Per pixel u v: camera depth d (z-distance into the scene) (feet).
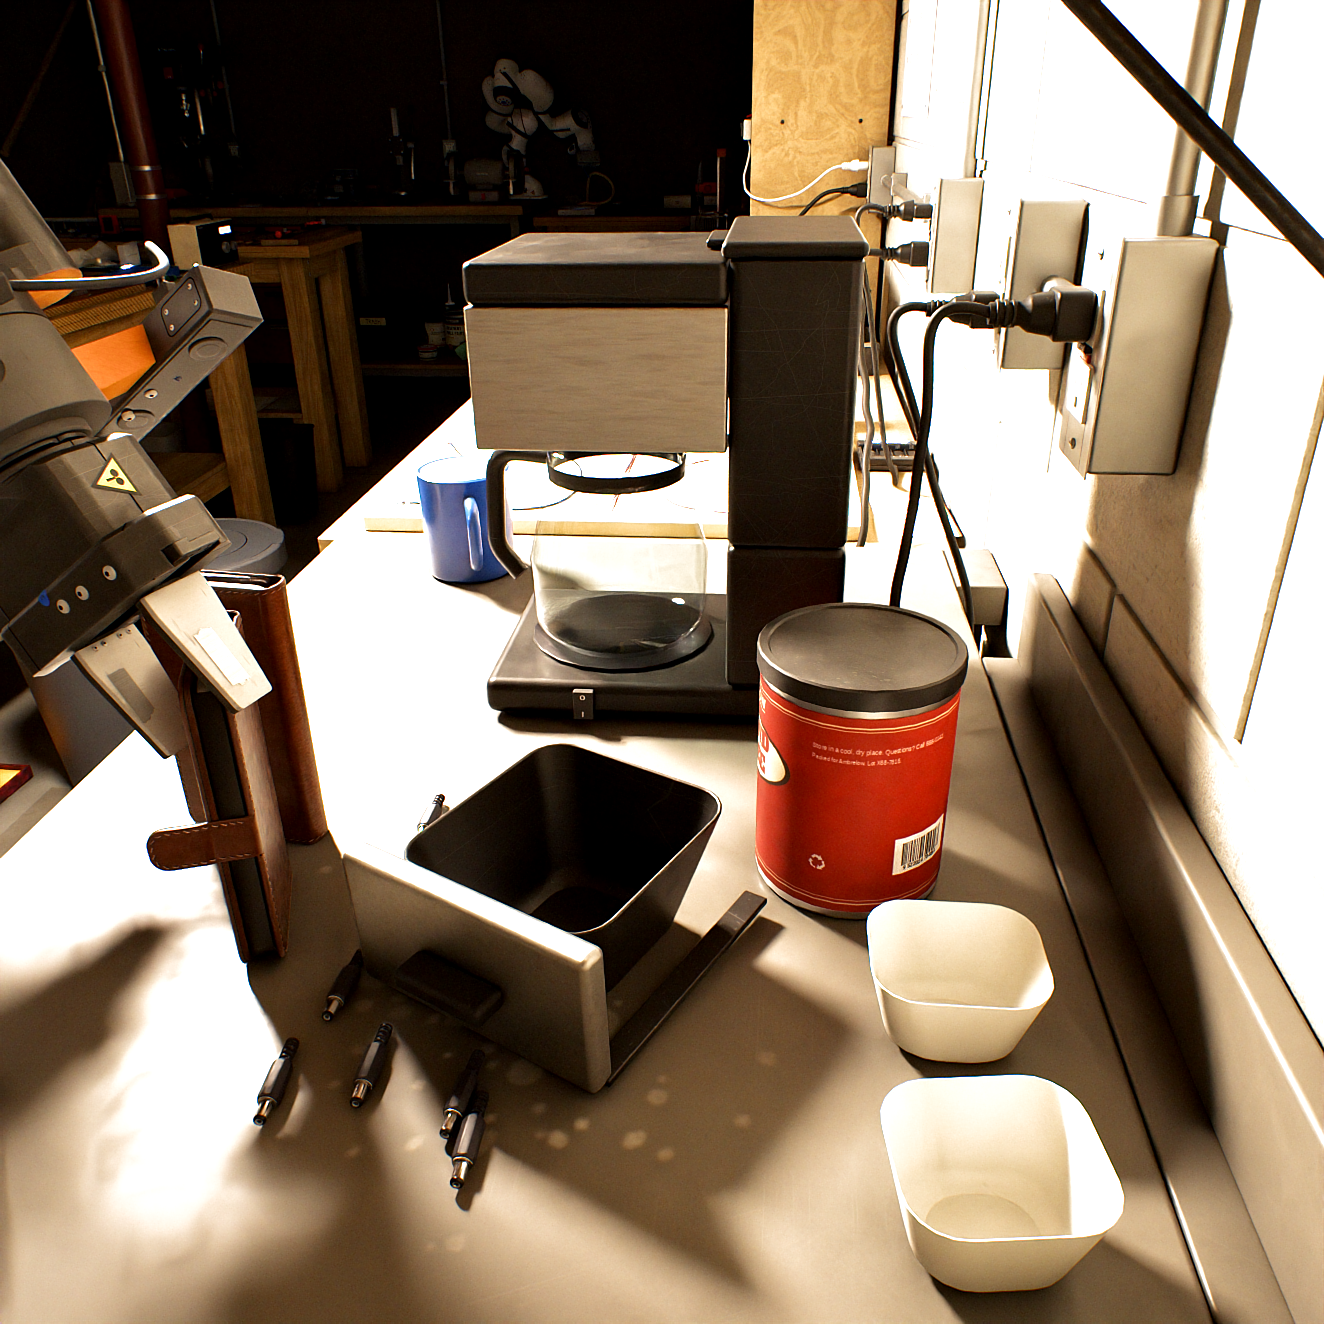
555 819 1.961
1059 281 2.463
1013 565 3.129
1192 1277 1.303
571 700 2.477
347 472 14.511
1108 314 1.783
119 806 2.225
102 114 22.371
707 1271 1.317
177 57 16.285
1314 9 1.437
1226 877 1.623
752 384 2.127
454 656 2.817
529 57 17.313
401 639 2.912
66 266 1.578
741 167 17.708
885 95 6.967
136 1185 1.434
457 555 3.192
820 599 2.310
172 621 1.516
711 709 2.451
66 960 1.820
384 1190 1.422
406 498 4.211
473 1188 1.423
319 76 17.730
